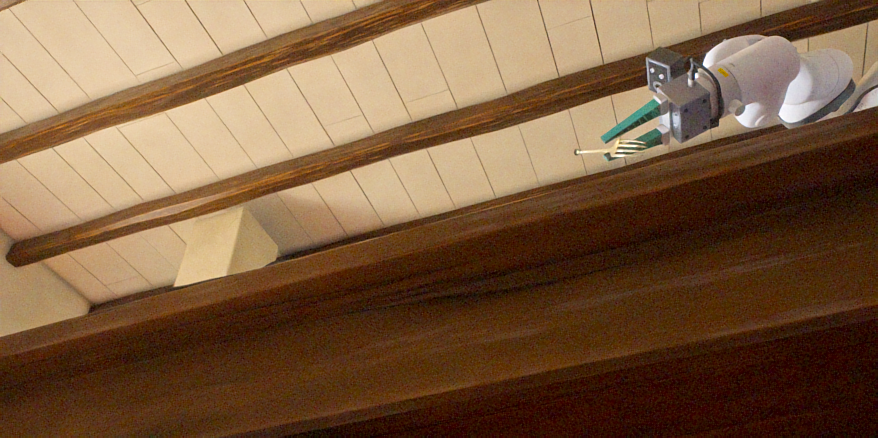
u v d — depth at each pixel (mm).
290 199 3605
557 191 627
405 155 3399
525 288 648
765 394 848
